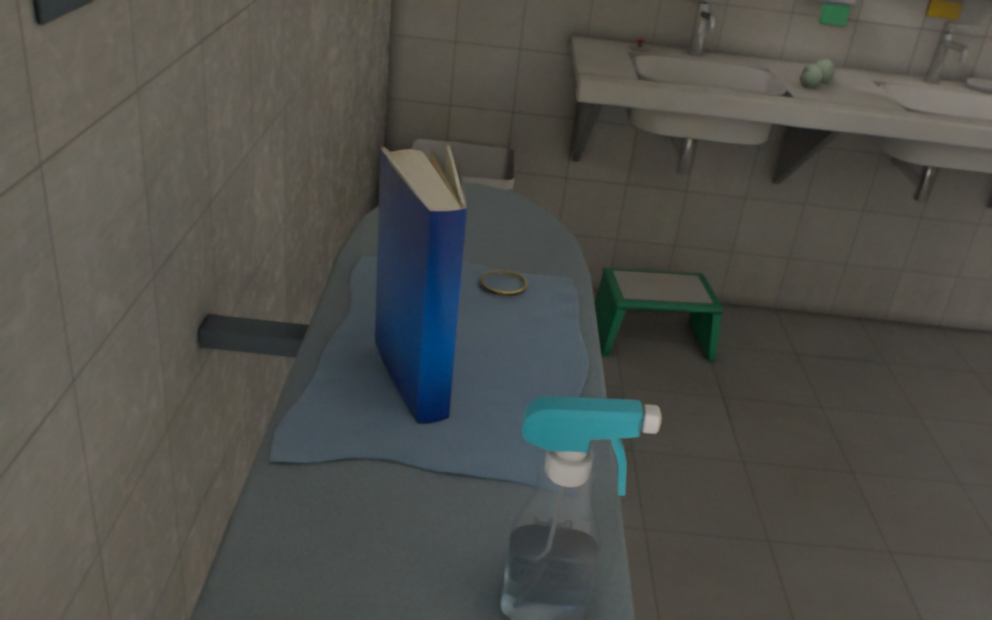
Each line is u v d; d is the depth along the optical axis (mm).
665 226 3093
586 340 1142
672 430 2537
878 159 2955
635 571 2054
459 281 886
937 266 3137
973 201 3016
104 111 800
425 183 900
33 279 703
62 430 782
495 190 1537
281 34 1416
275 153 1461
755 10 2738
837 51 2790
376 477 879
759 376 2831
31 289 701
